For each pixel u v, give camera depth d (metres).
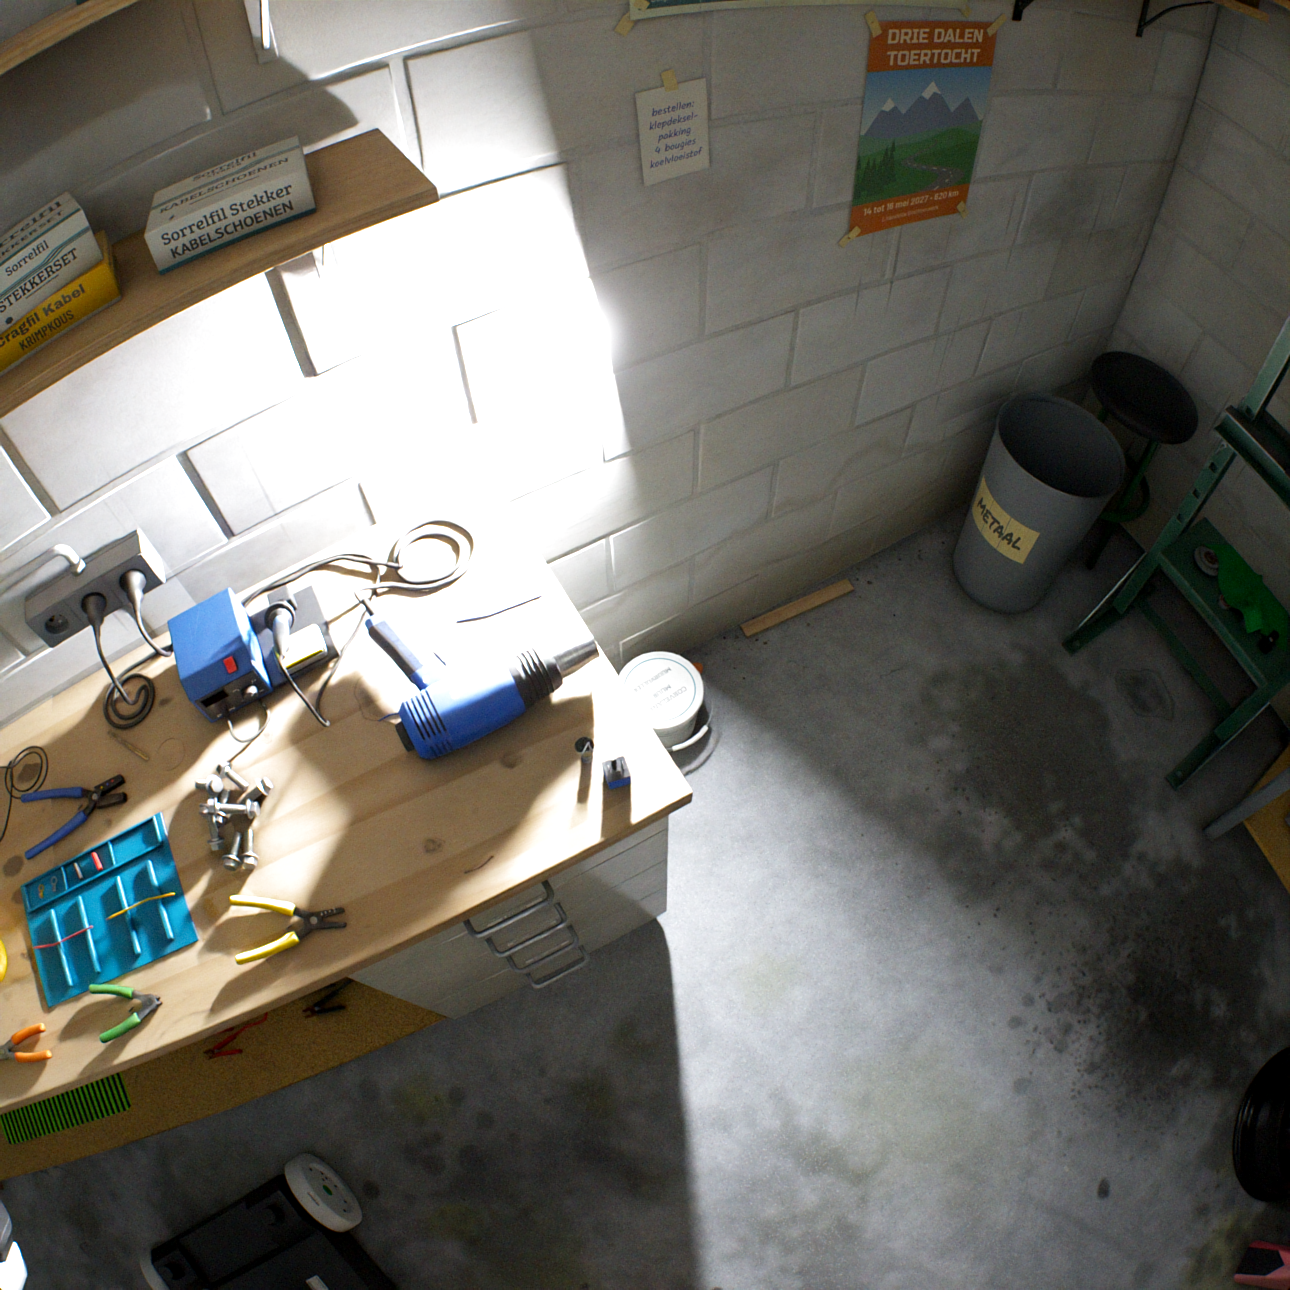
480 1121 1.534
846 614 2.194
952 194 1.273
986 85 1.076
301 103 0.673
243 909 0.917
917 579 2.251
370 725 1.054
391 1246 1.357
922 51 0.973
